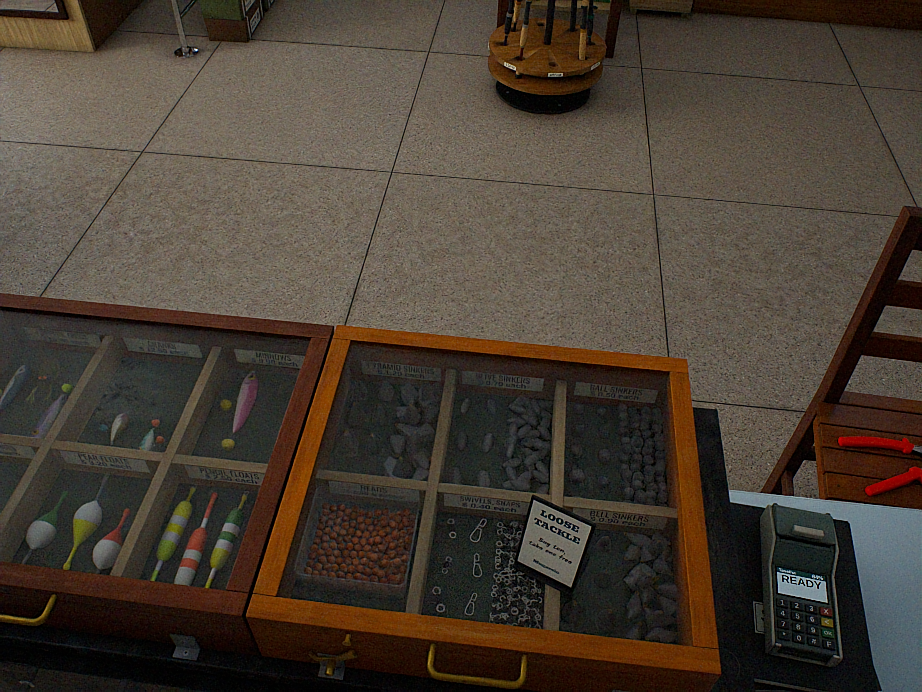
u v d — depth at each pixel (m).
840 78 3.620
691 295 2.573
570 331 2.448
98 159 3.042
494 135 3.213
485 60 3.656
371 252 2.689
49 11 3.503
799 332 2.466
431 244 2.725
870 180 3.053
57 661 0.769
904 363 2.383
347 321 2.458
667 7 3.985
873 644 1.011
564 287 2.587
